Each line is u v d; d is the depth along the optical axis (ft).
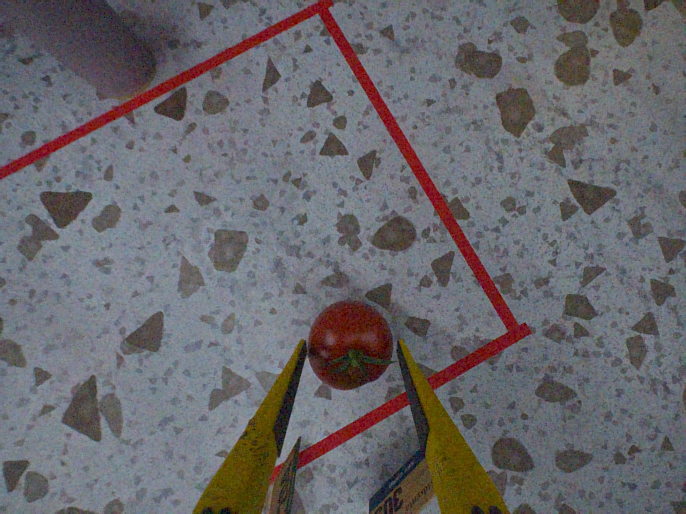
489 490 0.264
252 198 0.774
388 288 0.748
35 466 0.716
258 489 0.286
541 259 0.751
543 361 0.727
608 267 0.747
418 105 0.794
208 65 0.811
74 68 0.690
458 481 0.274
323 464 0.709
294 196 0.773
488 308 0.740
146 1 0.832
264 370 0.732
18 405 0.730
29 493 0.710
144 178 0.782
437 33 0.814
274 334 0.740
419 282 0.748
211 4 0.829
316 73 0.806
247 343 0.738
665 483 0.697
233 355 0.736
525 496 0.698
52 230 0.772
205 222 0.769
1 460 0.718
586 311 0.737
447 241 0.758
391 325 0.739
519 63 0.802
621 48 0.804
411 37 0.813
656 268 0.746
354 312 0.571
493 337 0.733
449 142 0.783
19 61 0.819
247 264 0.758
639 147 0.776
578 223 0.759
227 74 0.808
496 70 0.801
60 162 0.789
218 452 0.714
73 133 0.796
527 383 0.722
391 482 0.683
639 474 0.700
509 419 0.714
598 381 0.721
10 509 0.707
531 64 0.802
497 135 0.784
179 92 0.805
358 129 0.789
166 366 0.735
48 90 0.809
